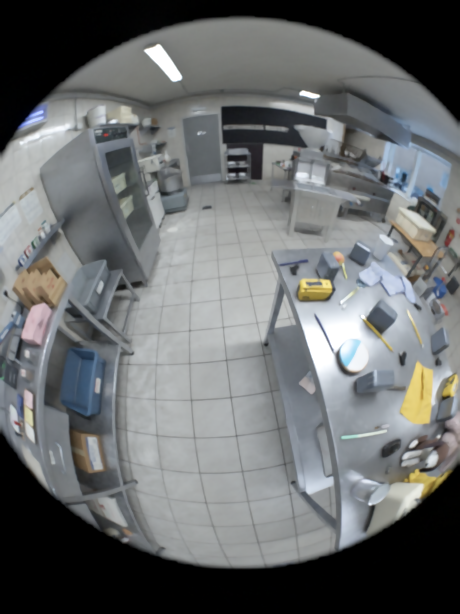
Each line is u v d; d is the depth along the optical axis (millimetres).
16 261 433
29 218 498
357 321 485
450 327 1205
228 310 1596
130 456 715
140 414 975
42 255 740
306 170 1923
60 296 569
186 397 1103
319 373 394
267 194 3498
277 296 850
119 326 1473
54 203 725
